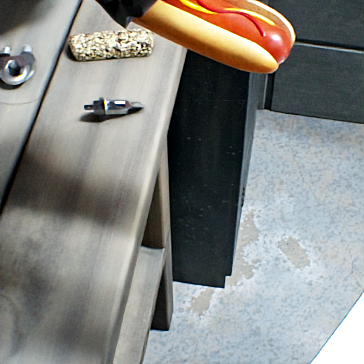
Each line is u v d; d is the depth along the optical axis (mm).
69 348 526
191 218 1145
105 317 541
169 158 1033
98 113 639
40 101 671
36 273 562
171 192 1098
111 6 445
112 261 568
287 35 441
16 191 607
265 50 435
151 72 683
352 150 1490
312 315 1280
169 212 1037
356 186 1438
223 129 964
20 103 663
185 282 1317
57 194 605
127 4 403
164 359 1236
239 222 1286
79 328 536
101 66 688
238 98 912
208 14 443
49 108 659
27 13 734
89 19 727
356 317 667
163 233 1011
